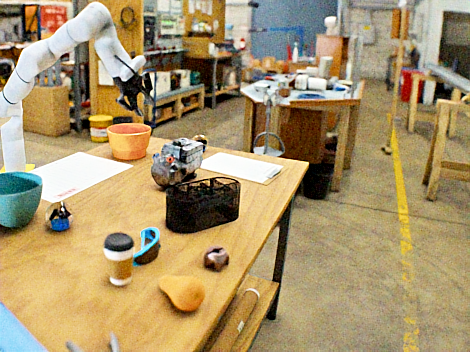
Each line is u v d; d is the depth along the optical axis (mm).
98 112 4883
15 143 1563
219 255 863
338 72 4918
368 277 2041
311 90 3389
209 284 821
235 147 4480
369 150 4374
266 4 12769
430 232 2479
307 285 2010
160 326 694
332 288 1970
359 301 1846
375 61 11504
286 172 1482
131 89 1140
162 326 694
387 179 3482
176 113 5731
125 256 788
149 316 721
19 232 1020
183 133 5053
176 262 905
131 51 4438
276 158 1644
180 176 1313
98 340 653
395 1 10918
